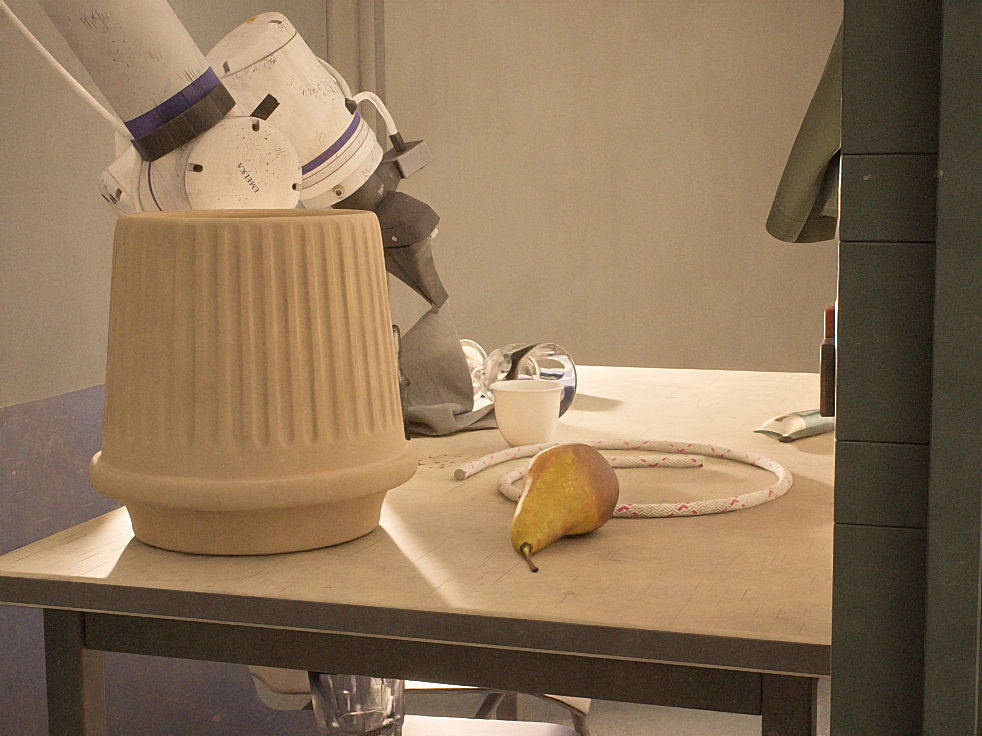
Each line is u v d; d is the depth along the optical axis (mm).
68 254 2865
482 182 3764
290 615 1019
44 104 2839
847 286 560
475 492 1317
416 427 1585
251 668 1726
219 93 1320
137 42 1281
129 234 1113
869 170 552
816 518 1214
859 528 569
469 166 3768
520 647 974
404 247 1574
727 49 3549
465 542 1149
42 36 2823
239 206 1307
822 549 1120
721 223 3604
